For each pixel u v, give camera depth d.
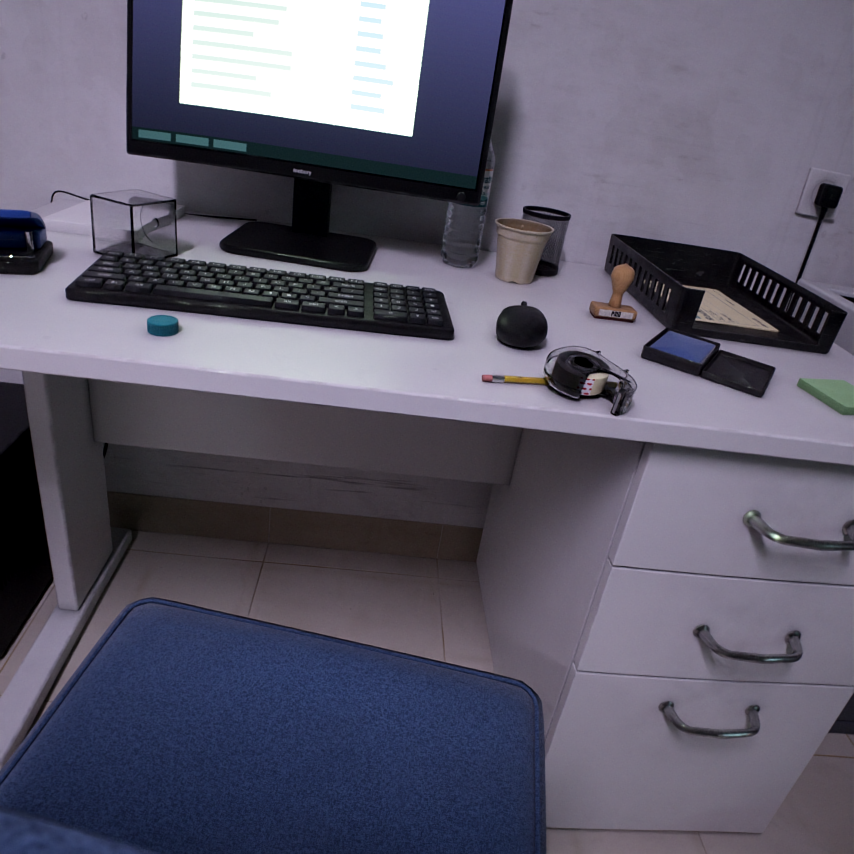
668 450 0.675
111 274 0.736
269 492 1.456
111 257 0.782
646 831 1.018
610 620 0.781
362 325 0.742
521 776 0.583
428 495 1.469
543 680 0.939
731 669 0.826
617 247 1.138
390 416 1.191
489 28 0.876
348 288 0.811
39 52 1.053
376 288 0.821
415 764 0.578
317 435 1.206
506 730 0.623
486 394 0.639
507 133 1.130
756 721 0.840
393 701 0.630
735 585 0.761
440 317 0.767
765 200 1.188
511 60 1.079
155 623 0.675
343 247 1.035
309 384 0.611
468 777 0.570
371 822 0.527
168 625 0.674
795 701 0.860
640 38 1.065
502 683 0.680
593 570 0.795
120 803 0.494
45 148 1.122
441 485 1.457
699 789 0.942
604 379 0.651
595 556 0.793
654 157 1.152
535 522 1.063
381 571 1.483
